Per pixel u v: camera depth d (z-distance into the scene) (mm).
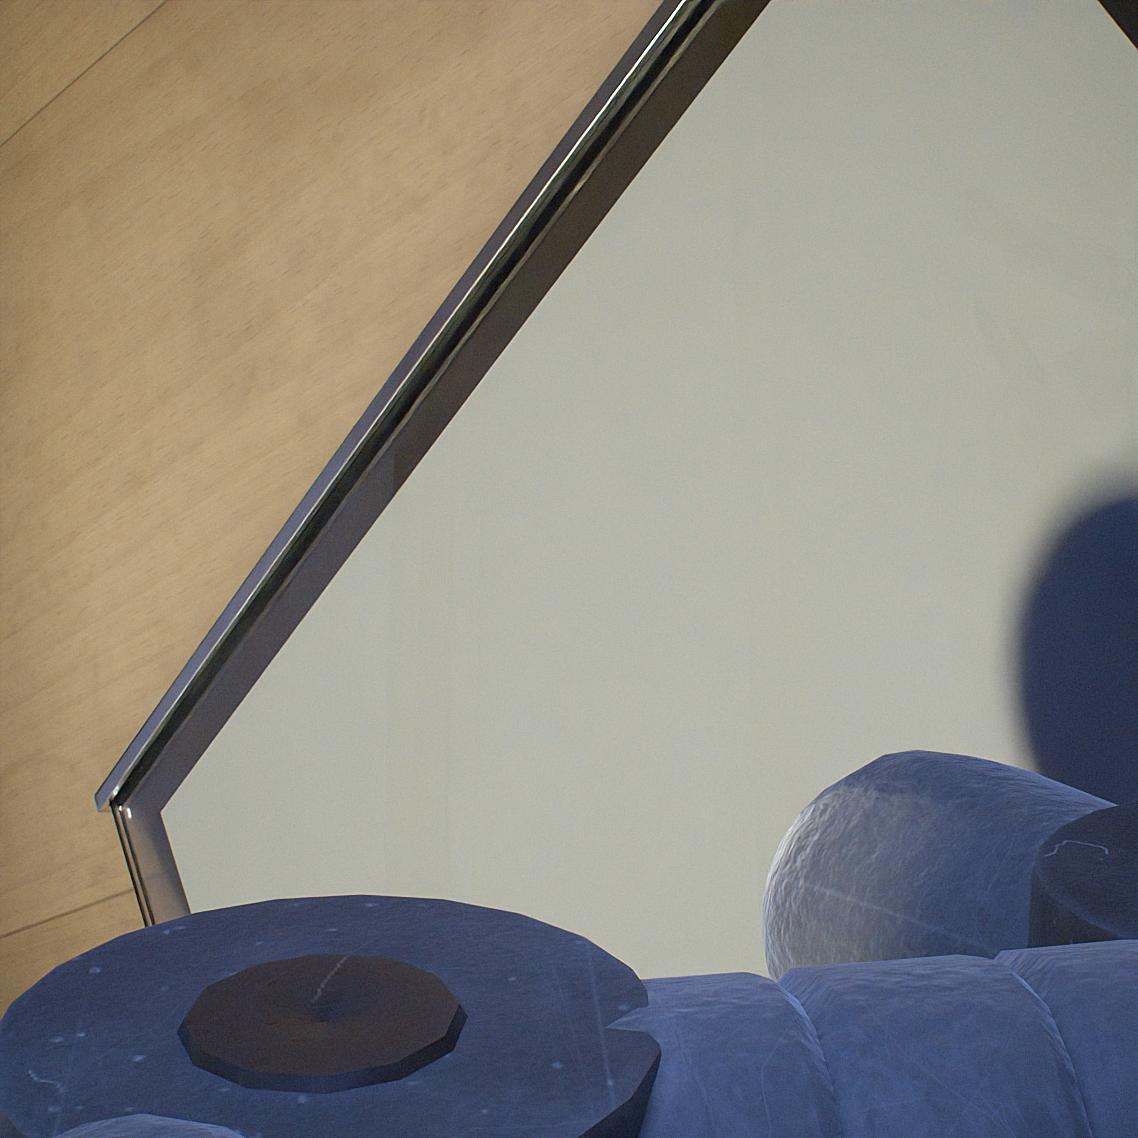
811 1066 73
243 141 273
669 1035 74
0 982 313
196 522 279
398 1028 73
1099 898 119
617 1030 74
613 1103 69
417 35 250
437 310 237
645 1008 76
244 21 274
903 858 134
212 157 278
